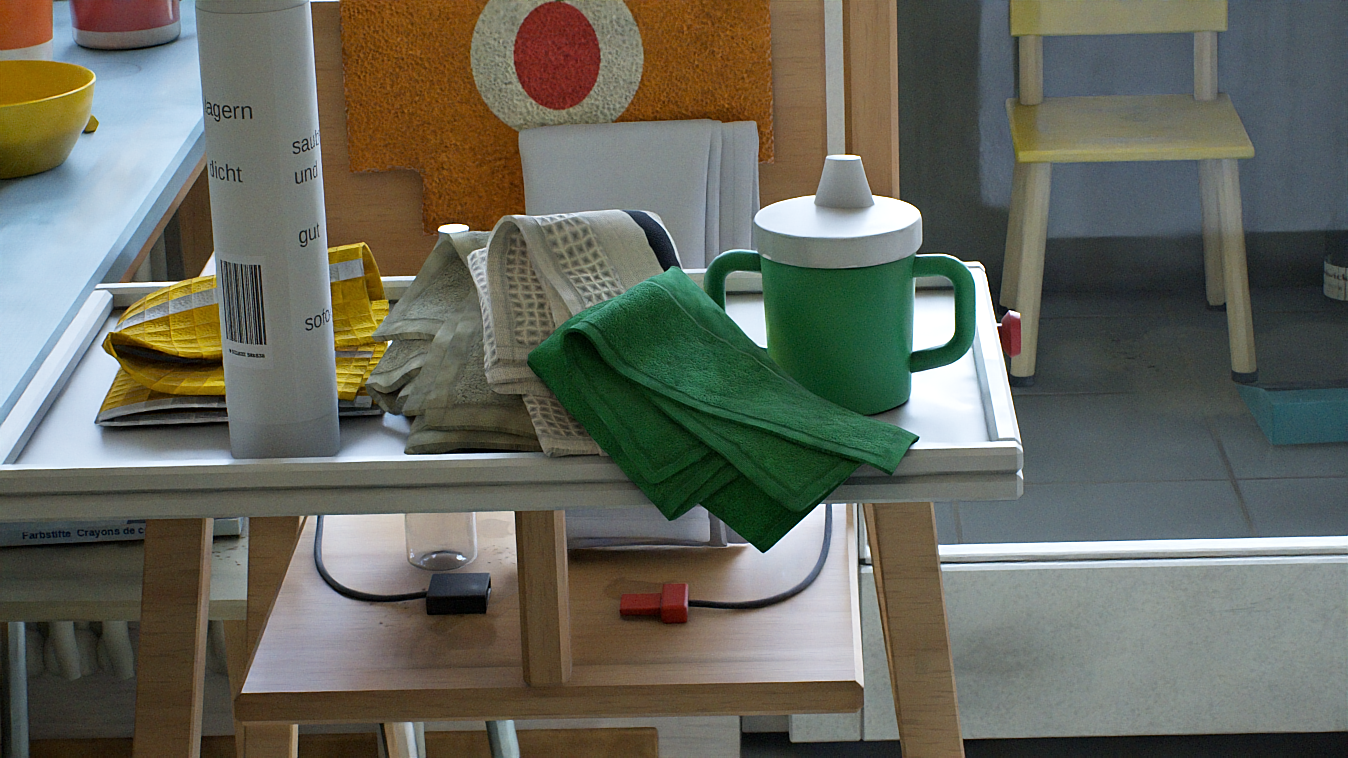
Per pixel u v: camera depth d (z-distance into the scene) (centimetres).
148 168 201.1
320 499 142.2
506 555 186.7
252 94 139.4
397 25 185.9
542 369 142.4
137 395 152.1
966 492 141.3
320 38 187.5
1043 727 287.1
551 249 147.3
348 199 190.4
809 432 140.4
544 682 168.4
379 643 175.1
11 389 160.8
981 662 285.4
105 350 151.7
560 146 185.5
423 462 141.7
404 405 146.7
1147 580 282.6
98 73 226.5
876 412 148.9
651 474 139.3
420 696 169.0
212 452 147.3
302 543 189.6
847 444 140.0
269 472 141.8
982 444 141.2
